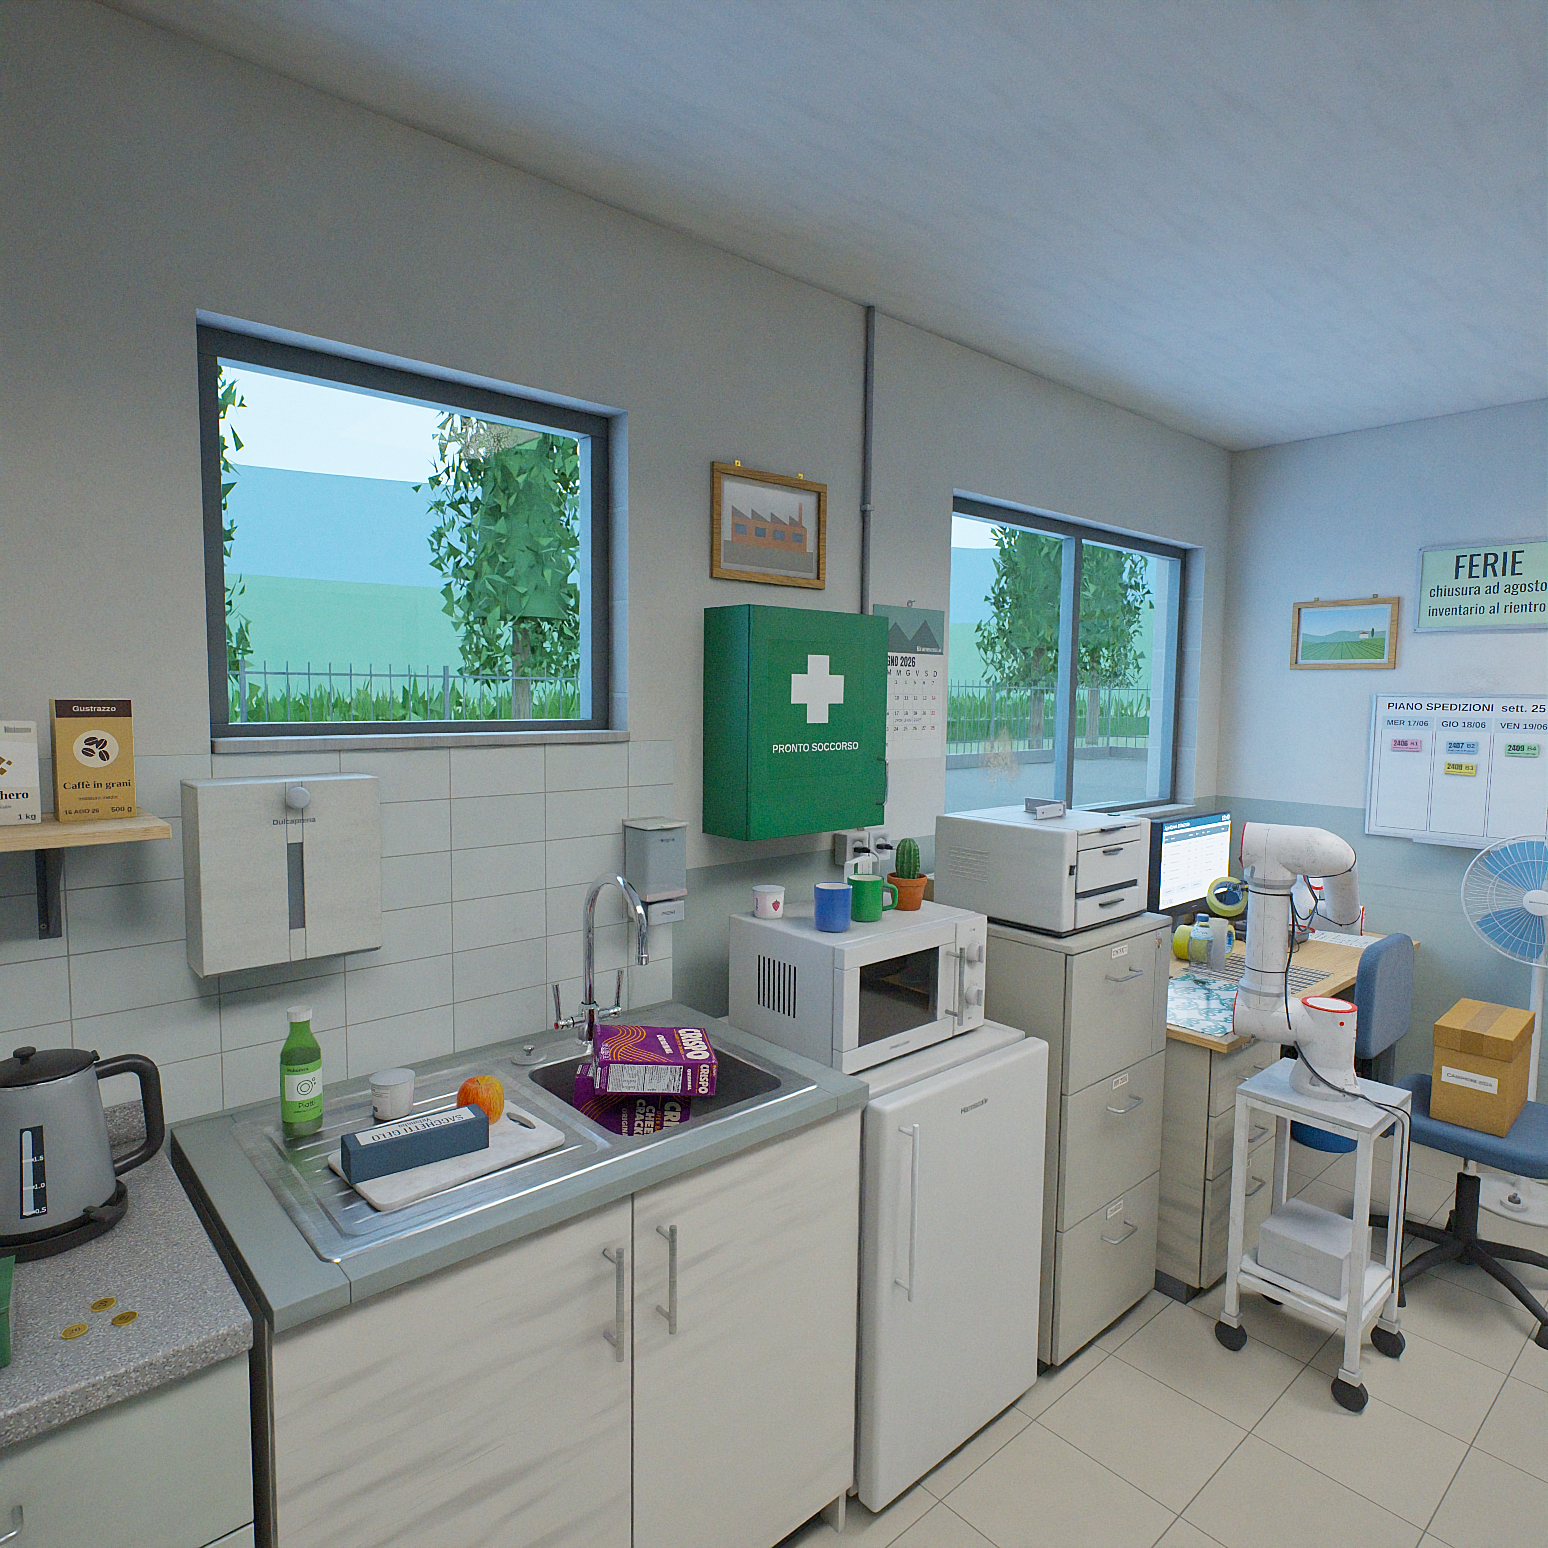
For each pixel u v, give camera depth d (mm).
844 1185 1766
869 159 1794
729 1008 2138
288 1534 1151
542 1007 2003
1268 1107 2292
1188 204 1944
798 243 2135
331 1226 1271
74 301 1413
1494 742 3302
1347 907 2429
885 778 2357
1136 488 3443
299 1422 1150
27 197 1370
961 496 2891
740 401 2238
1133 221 2017
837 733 2278
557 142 1751
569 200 1920
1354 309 2460
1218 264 2213
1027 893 2283
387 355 1719
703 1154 1512
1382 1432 2125
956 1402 1997
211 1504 1092
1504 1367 2337
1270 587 3837
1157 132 1697
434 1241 1244
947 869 2459
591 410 2044
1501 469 3266
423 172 1729
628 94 1607
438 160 1745
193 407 1520
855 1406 1882
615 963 2115
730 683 2149
